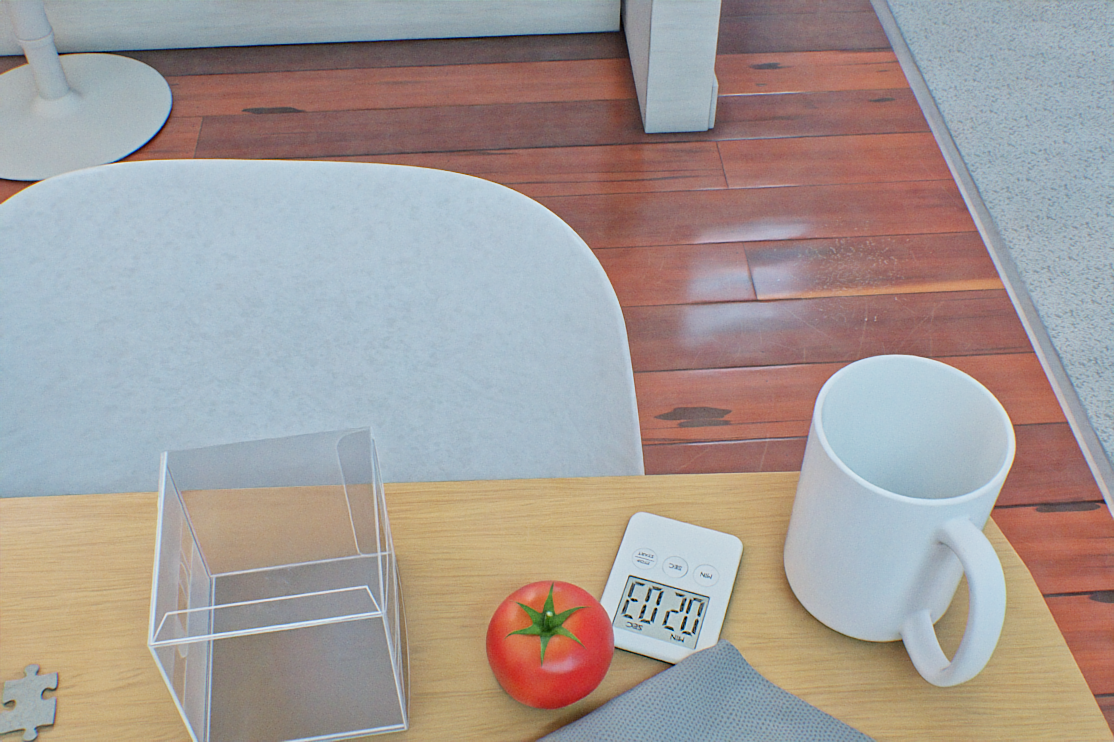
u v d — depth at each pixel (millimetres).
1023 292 1842
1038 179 2038
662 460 1622
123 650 586
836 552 545
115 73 2226
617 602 598
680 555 617
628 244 1924
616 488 653
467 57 2296
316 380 803
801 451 1632
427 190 725
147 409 816
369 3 2276
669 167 2061
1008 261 1891
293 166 723
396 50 2313
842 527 531
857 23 2378
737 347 1767
